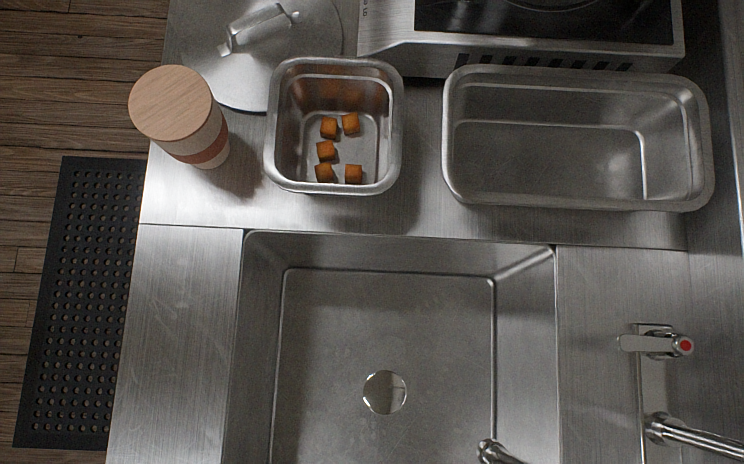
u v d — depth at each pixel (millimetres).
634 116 678
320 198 675
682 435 560
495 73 606
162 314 641
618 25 620
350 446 883
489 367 915
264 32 703
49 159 1619
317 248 760
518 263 790
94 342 1514
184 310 642
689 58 687
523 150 691
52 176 1609
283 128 613
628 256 670
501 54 631
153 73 555
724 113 613
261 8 711
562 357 642
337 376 905
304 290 933
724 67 618
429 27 613
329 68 611
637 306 657
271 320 852
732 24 627
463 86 628
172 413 618
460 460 883
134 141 1637
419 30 614
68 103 1657
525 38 618
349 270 939
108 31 1710
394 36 625
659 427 593
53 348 1496
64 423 1457
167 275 650
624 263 668
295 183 574
